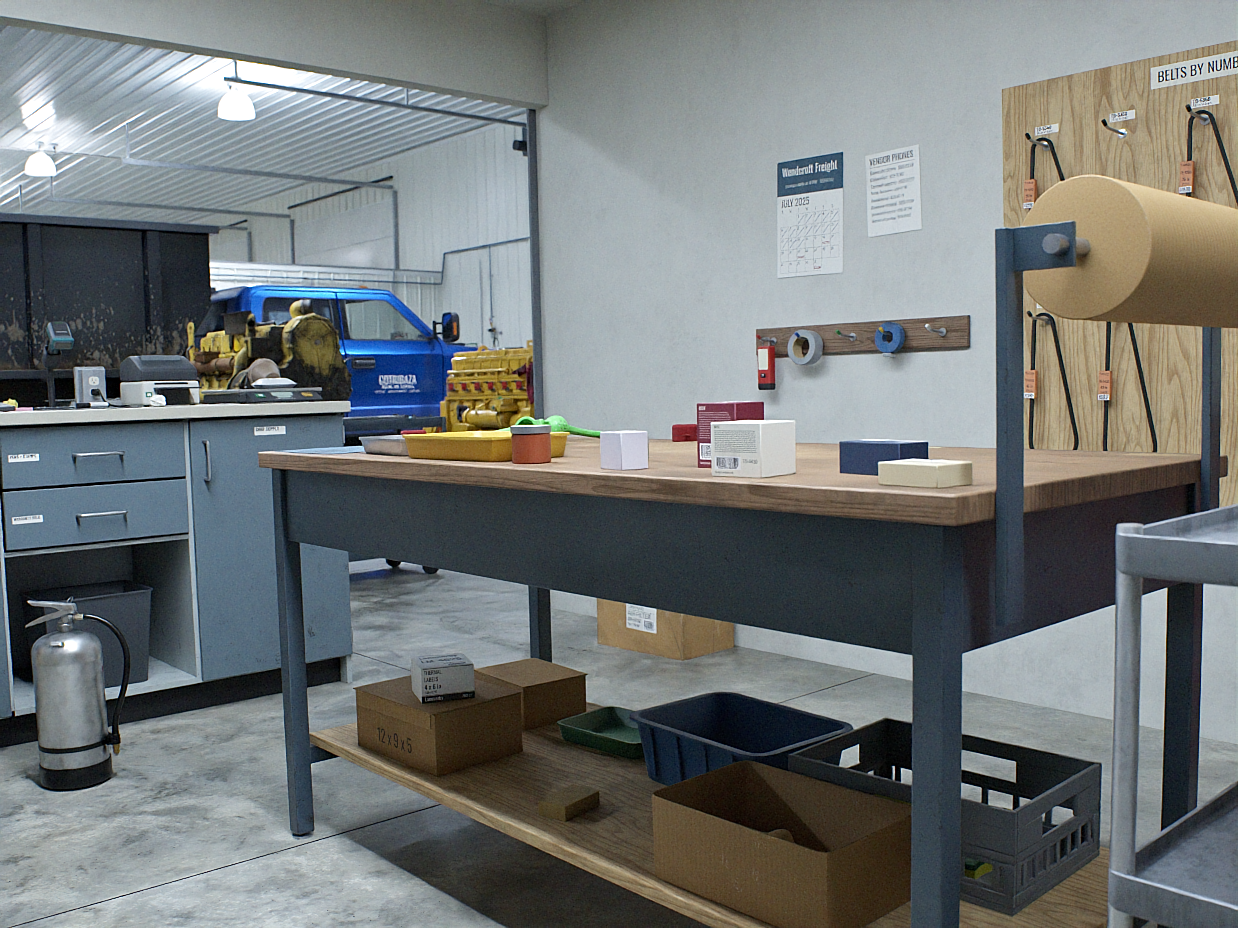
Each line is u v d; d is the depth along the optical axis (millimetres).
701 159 4538
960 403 3752
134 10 3989
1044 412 3510
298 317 7966
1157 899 1130
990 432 3677
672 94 4632
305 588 3966
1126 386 3312
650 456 2114
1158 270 1273
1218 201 3080
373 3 4610
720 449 1615
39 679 2995
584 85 5027
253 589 3840
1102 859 1877
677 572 1674
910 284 3863
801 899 1640
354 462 2299
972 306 3694
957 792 1369
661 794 1882
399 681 2645
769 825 1988
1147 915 1138
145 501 3591
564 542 1864
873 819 1826
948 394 3783
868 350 3984
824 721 2282
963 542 1372
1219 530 1304
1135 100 3229
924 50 3756
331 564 4028
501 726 2499
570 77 5093
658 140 4709
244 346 7803
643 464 1803
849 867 1636
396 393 11513
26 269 9042
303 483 2538
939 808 1351
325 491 2463
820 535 1474
